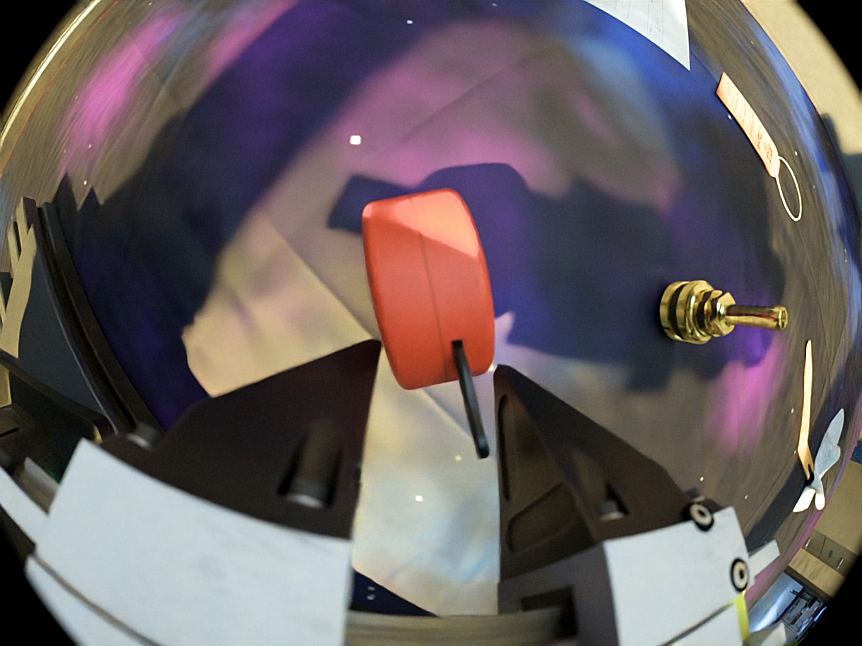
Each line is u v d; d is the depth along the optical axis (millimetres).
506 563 60
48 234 106
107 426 89
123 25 105
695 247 152
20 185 106
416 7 131
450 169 141
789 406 173
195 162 131
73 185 120
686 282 143
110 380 120
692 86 145
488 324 83
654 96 144
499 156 142
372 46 132
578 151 144
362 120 136
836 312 176
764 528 189
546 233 146
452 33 134
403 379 91
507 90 139
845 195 172
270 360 142
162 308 135
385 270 79
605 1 135
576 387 152
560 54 139
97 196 124
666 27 139
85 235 125
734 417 165
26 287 81
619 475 54
